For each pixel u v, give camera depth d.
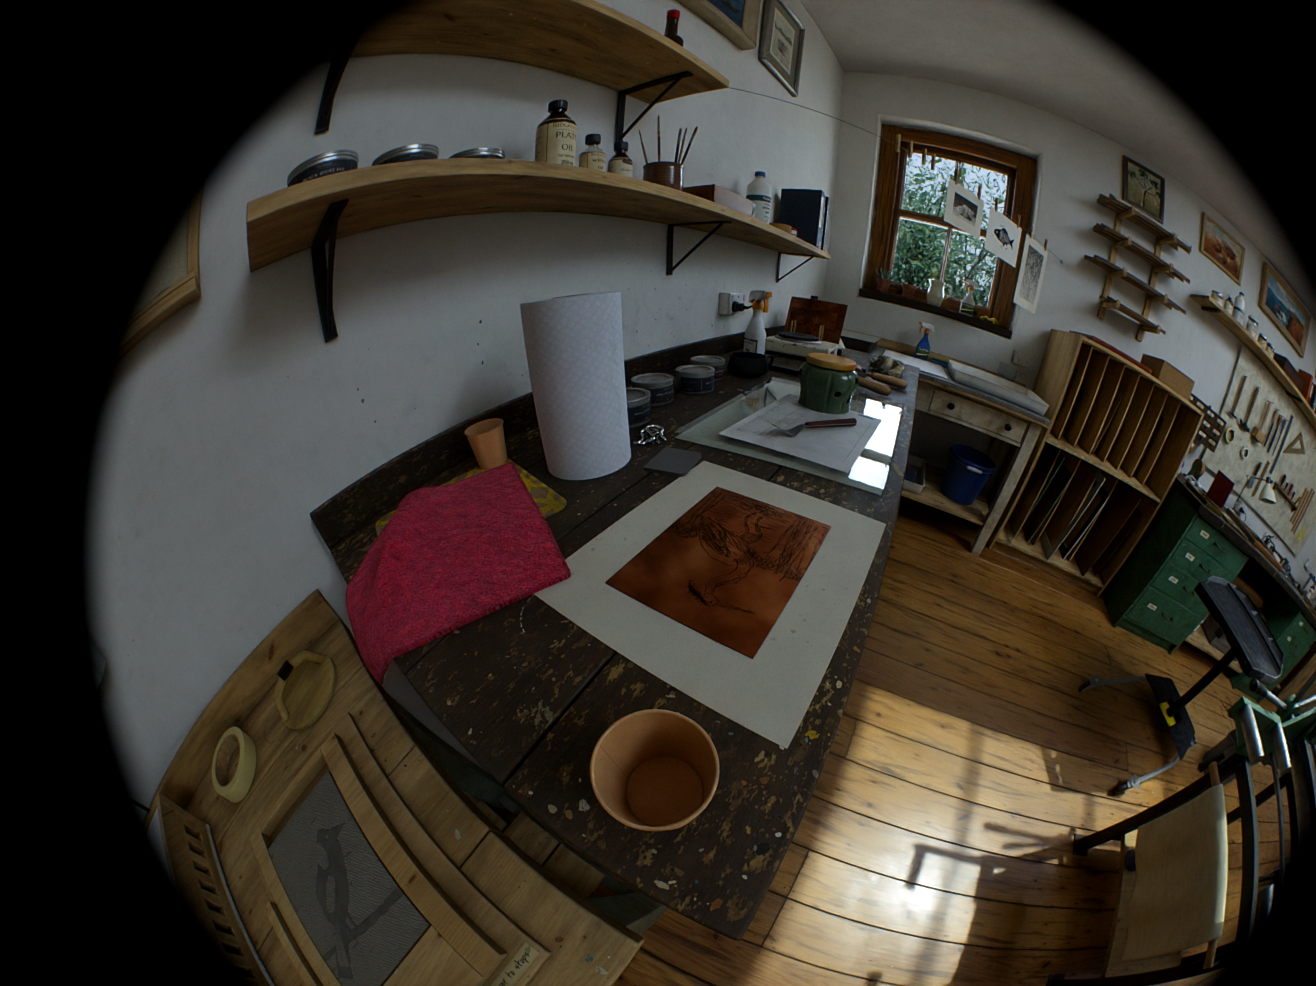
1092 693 1.117
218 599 0.172
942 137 1.002
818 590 0.333
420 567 0.309
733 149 0.704
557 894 0.198
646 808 0.183
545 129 0.254
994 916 0.568
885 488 0.489
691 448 0.542
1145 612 1.244
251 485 0.206
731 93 0.539
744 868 0.164
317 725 0.240
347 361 0.285
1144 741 0.877
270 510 0.242
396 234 0.248
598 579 0.328
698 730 0.172
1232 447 0.826
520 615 0.289
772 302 1.375
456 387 0.467
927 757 1.001
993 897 0.616
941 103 0.785
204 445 0.121
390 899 0.134
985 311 1.616
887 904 0.665
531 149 0.323
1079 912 0.469
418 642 0.248
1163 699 0.910
